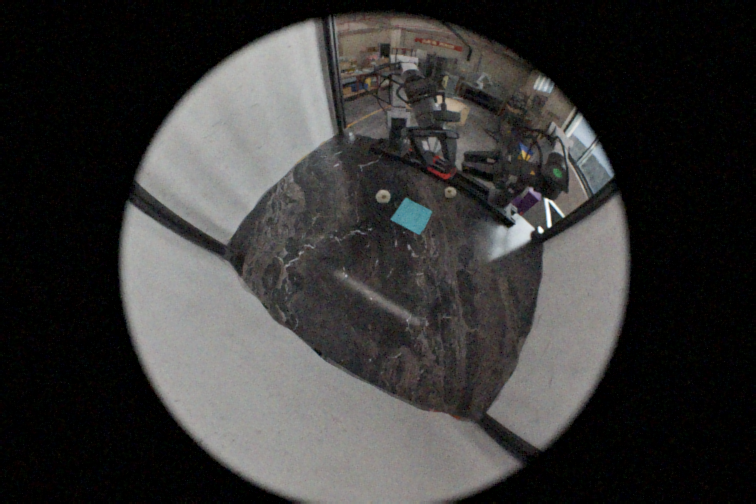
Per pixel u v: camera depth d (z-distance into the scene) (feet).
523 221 1.823
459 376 1.257
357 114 7.648
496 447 0.454
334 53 0.772
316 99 1.456
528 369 1.012
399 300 1.506
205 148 0.720
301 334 1.397
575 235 0.992
